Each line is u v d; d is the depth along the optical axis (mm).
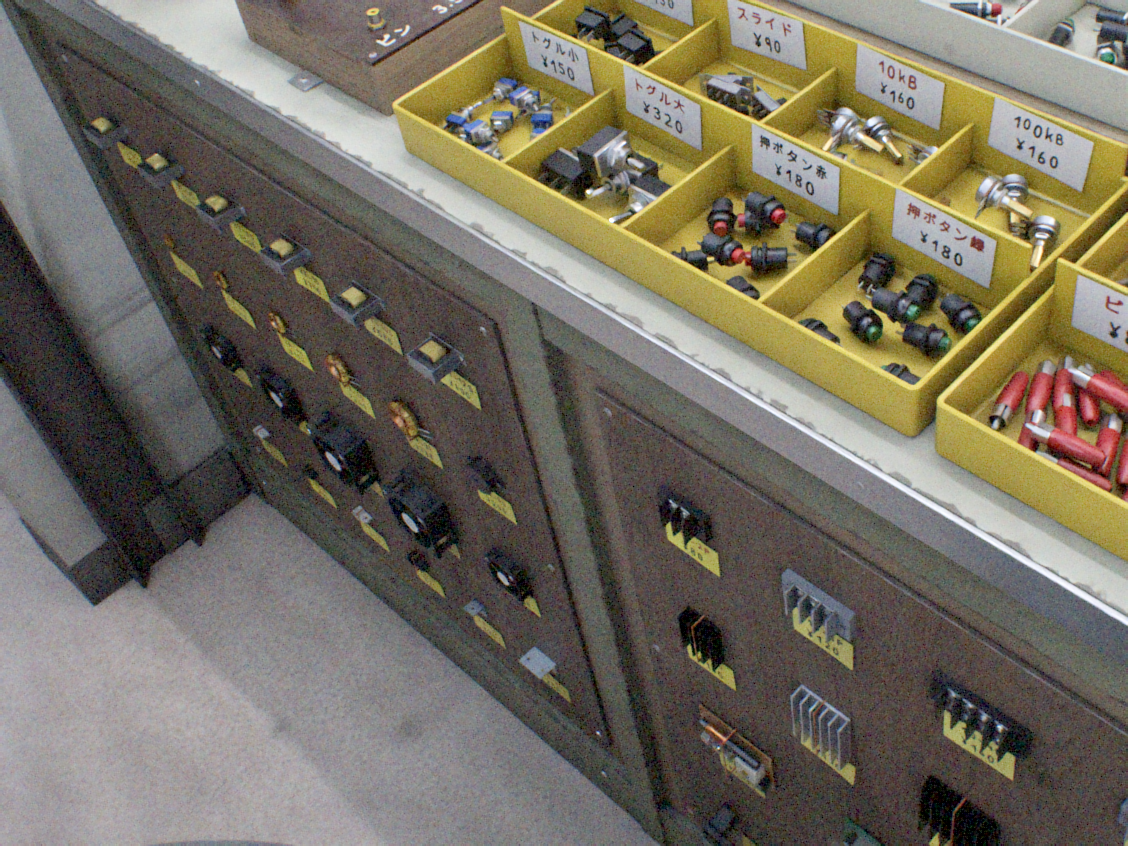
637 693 1144
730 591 880
